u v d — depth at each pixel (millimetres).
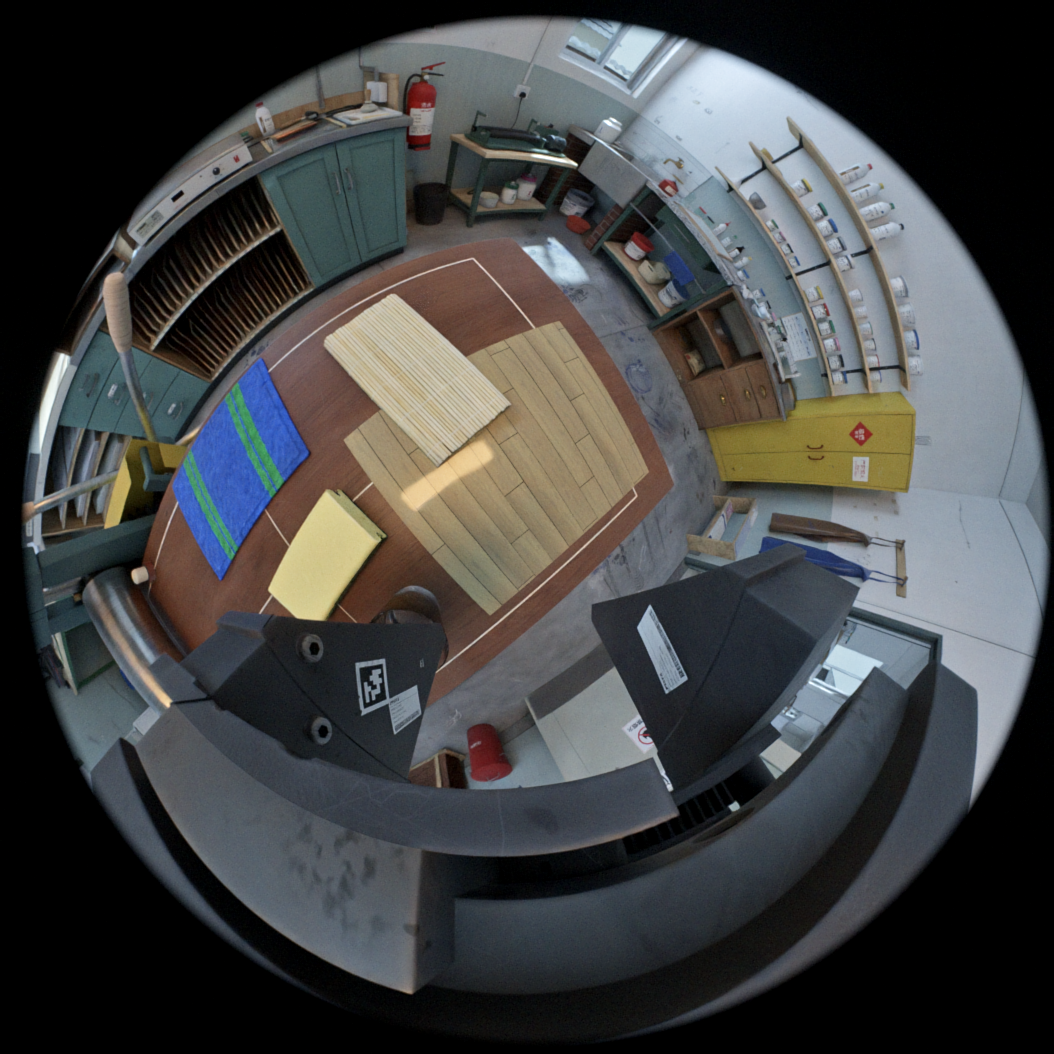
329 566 180
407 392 210
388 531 237
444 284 197
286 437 163
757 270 531
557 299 258
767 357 764
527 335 254
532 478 291
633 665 66
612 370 311
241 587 153
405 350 198
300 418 170
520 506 291
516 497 287
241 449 134
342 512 180
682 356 1390
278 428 156
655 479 374
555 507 309
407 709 56
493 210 612
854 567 549
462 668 295
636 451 348
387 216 321
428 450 230
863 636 923
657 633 51
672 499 1621
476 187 386
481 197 493
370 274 610
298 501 186
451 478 255
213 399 369
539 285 243
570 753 895
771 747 405
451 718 1217
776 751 375
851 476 679
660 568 1681
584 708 1133
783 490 1442
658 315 1168
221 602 134
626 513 358
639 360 1335
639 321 1292
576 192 644
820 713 1718
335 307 148
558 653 1433
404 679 62
